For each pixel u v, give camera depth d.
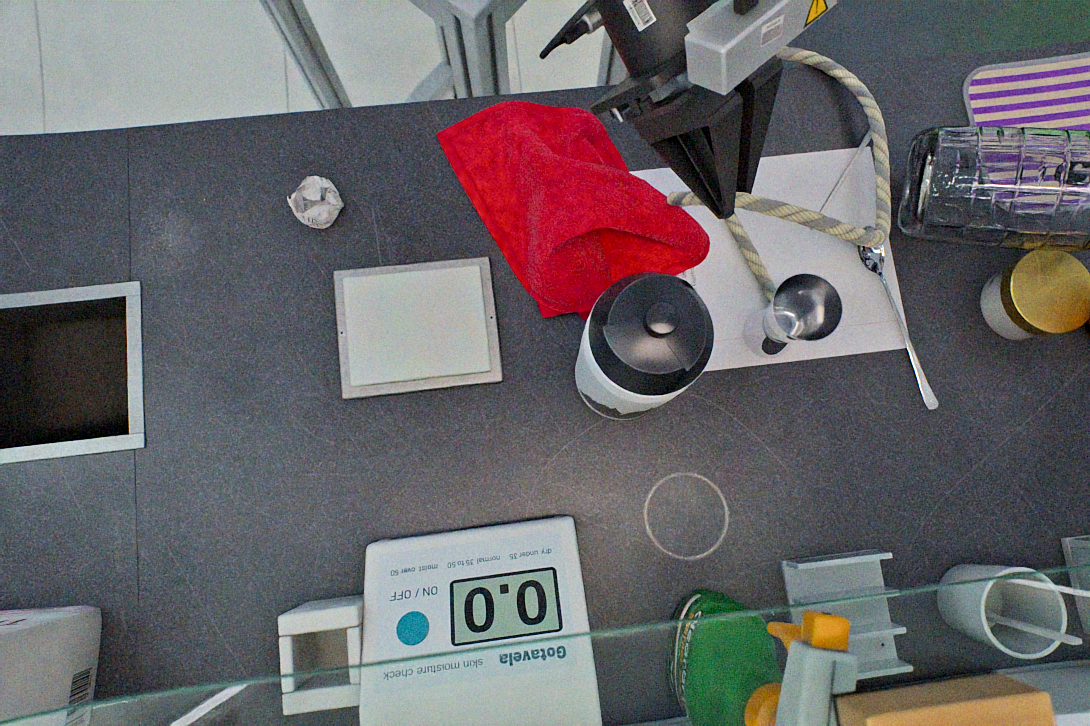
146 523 0.522
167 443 0.532
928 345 0.571
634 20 0.393
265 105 1.555
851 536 0.543
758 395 0.558
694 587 0.531
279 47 1.580
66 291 0.545
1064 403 0.568
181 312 0.549
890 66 0.611
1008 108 0.606
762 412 0.556
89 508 0.522
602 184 0.521
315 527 0.527
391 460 0.537
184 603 0.514
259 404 0.540
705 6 0.392
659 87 0.380
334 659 0.504
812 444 0.553
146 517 0.522
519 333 0.558
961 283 0.581
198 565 0.518
